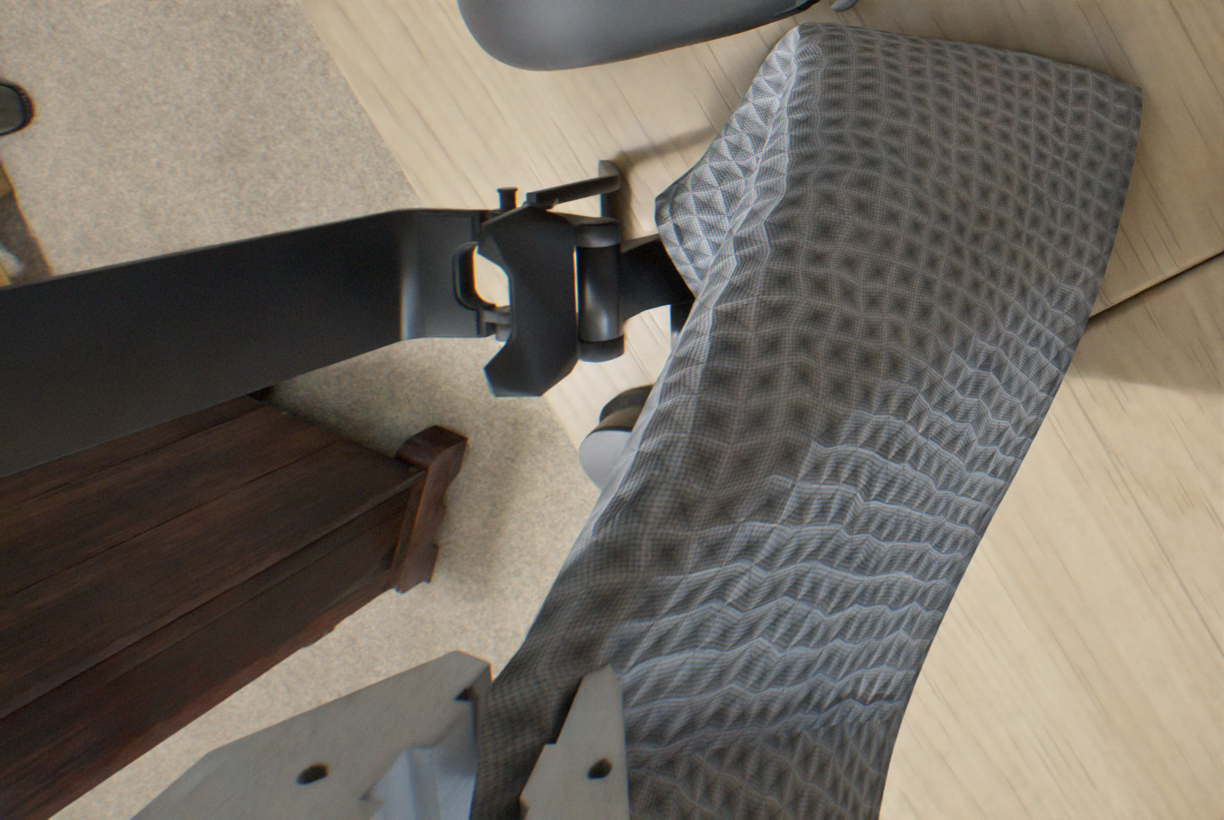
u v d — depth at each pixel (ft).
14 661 2.796
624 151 0.775
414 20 0.780
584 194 0.672
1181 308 0.740
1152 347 0.748
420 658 4.512
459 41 0.778
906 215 0.483
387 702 0.267
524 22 0.649
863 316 0.430
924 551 0.497
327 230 0.569
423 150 0.797
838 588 0.421
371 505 3.840
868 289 0.439
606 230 0.599
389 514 3.967
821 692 0.434
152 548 3.289
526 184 0.791
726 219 0.631
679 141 0.768
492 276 0.808
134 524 3.351
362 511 3.802
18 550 3.116
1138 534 0.774
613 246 0.606
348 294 0.585
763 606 0.369
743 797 0.385
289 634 3.671
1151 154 0.724
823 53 0.558
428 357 4.252
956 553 0.537
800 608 0.395
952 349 0.482
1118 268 0.741
